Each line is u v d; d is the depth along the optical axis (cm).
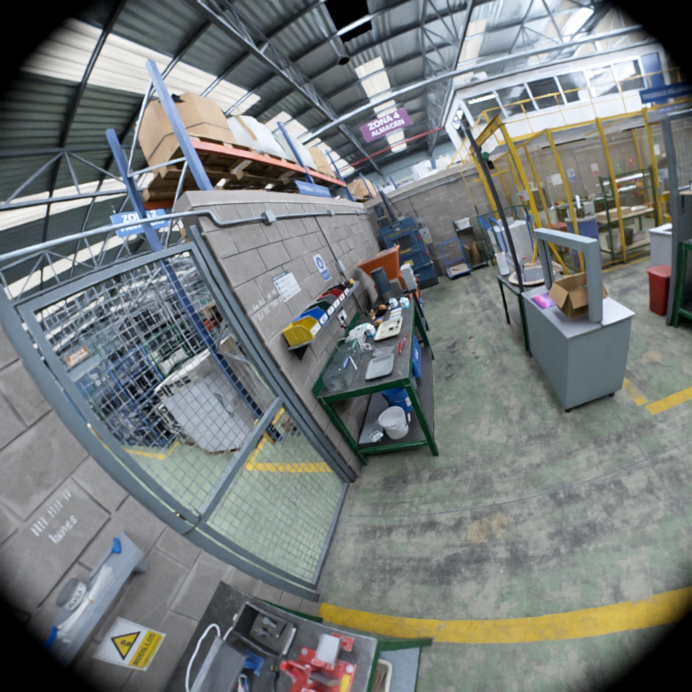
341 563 133.9
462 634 66.3
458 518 131.0
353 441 202.4
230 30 153.0
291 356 173.9
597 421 124.5
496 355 256.7
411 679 48.3
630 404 113.3
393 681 49.5
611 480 87.9
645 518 58.7
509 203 475.9
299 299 202.6
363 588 111.8
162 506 68.7
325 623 94.9
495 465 151.1
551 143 209.7
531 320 188.9
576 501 94.0
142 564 48.8
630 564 48.8
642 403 106.1
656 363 116.6
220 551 80.4
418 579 105.3
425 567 110.7
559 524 90.1
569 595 56.5
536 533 94.4
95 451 54.1
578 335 116.1
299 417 167.3
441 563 108.8
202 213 122.1
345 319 274.8
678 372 96.4
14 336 36.3
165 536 62.1
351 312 295.7
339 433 198.4
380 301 323.6
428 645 64.0
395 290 313.5
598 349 115.7
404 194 543.1
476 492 141.1
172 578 55.0
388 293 303.4
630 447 92.9
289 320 183.4
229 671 29.7
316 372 195.4
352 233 404.8
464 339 318.0
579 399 136.1
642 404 105.6
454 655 58.2
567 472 112.6
